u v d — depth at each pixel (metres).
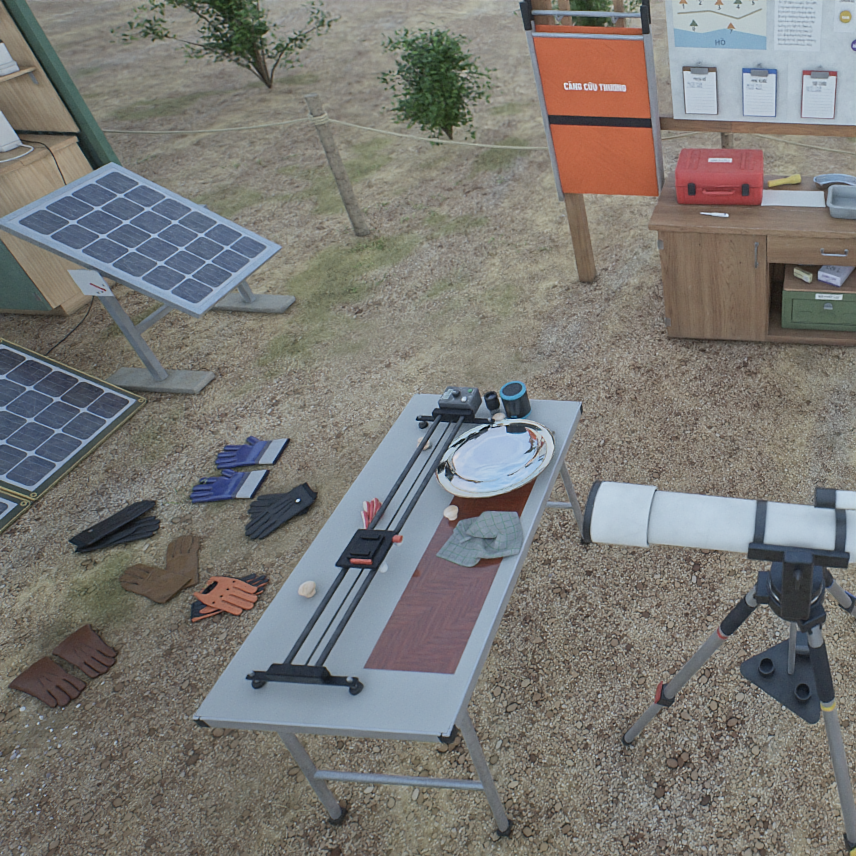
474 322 3.762
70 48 7.621
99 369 3.414
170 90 6.599
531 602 2.462
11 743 2.076
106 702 2.173
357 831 1.913
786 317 3.593
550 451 2.067
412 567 1.787
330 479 2.889
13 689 2.200
